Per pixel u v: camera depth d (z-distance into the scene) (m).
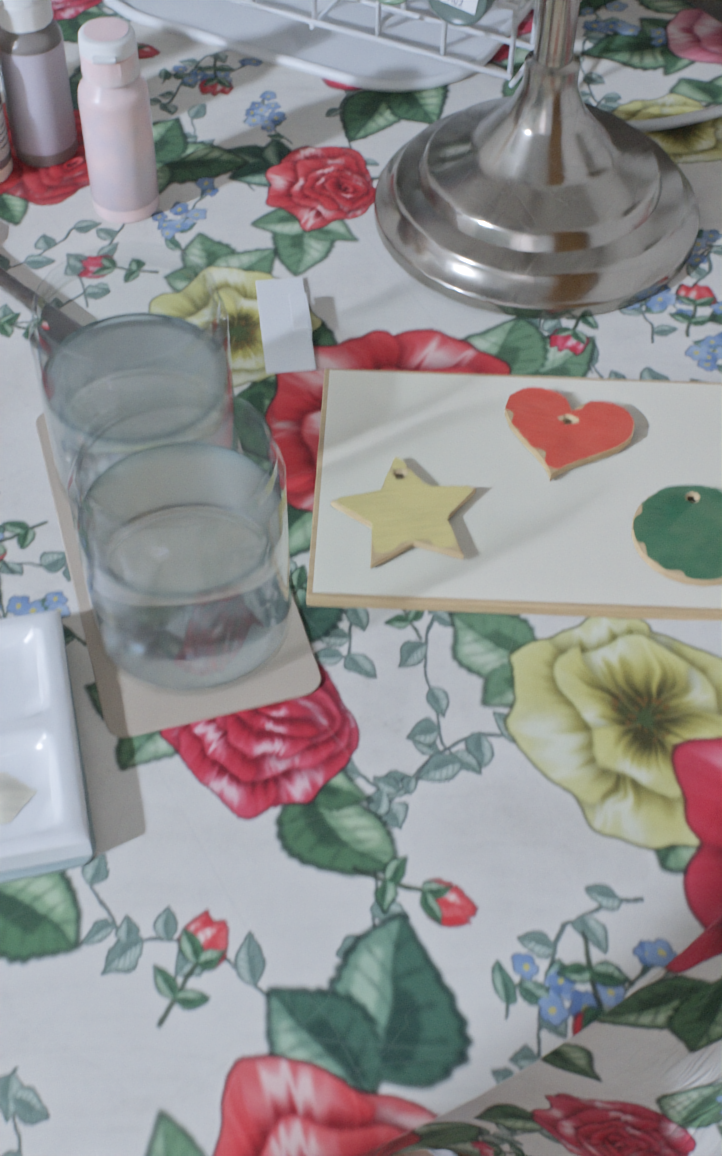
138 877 0.575
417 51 0.876
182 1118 0.515
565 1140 0.744
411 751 0.611
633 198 0.780
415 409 0.725
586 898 0.567
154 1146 0.509
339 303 0.783
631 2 0.960
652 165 0.799
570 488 0.693
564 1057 0.674
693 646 0.643
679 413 0.724
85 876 0.575
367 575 0.660
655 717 0.620
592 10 0.955
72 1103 0.518
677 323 0.774
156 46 0.932
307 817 0.592
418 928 0.560
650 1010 0.627
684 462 0.704
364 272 0.798
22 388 0.742
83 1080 0.523
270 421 0.728
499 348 0.761
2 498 0.697
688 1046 0.643
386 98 0.898
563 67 0.754
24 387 0.743
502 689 0.630
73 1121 0.514
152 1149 0.508
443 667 0.637
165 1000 0.542
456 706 0.625
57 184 0.845
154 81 0.909
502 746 0.612
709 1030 0.637
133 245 0.812
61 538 0.682
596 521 0.681
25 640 0.634
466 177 0.785
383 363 0.754
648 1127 0.698
